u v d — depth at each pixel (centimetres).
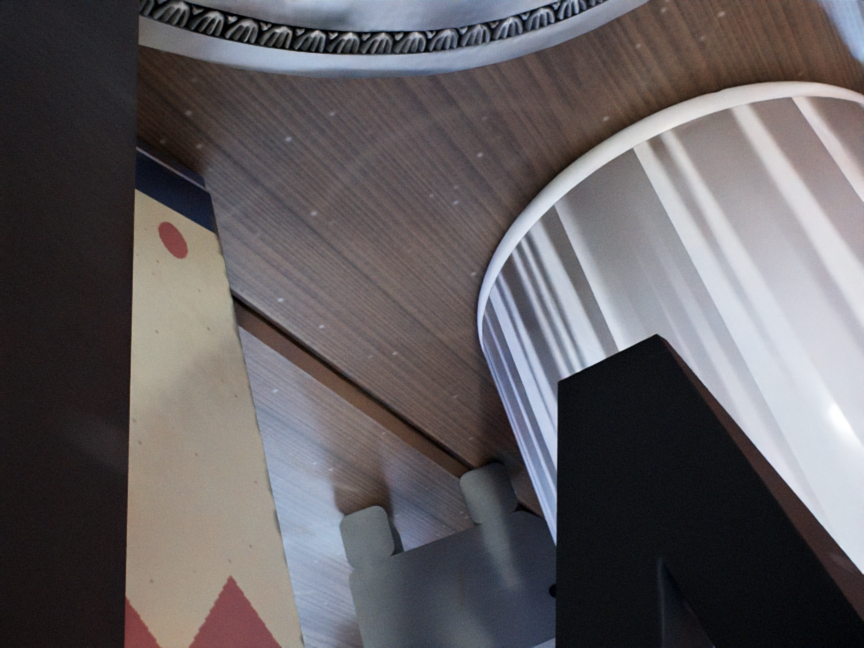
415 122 23.9
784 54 25.1
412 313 28.9
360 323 28.7
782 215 22.6
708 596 7.9
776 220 22.6
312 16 13.9
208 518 17.2
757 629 7.6
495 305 27.1
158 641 14.9
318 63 14.7
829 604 7.3
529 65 23.5
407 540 38.5
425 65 15.2
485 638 32.5
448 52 15.1
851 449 19.6
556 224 25.3
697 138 24.2
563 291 24.7
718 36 24.2
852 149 23.9
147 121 22.0
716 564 8.0
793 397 20.5
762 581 7.7
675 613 8.3
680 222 23.3
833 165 23.5
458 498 37.1
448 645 32.7
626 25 23.3
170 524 16.4
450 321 29.6
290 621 17.3
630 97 24.9
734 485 8.1
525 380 25.8
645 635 8.2
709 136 24.2
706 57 24.6
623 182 24.4
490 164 25.4
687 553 8.2
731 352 21.4
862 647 7.1
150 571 15.5
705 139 24.2
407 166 24.8
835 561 7.8
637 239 23.6
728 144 23.9
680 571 8.2
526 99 24.2
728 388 21.1
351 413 31.6
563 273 24.8
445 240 27.0
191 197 22.5
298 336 28.4
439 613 33.3
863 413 19.9
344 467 33.8
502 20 14.8
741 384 21.0
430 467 35.1
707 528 8.1
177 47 14.0
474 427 34.0
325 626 42.1
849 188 23.0
